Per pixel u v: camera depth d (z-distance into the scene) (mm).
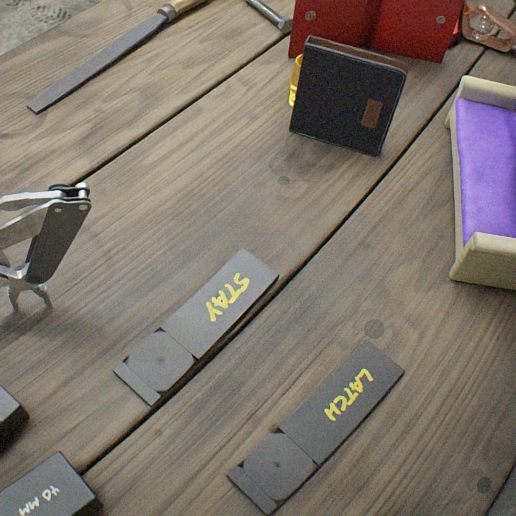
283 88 628
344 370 381
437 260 456
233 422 359
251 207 507
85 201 340
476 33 684
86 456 339
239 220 496
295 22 634
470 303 421
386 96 499
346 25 647
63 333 413
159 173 538
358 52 500
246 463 331
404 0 625
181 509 312
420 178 527
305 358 396
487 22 728
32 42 691
